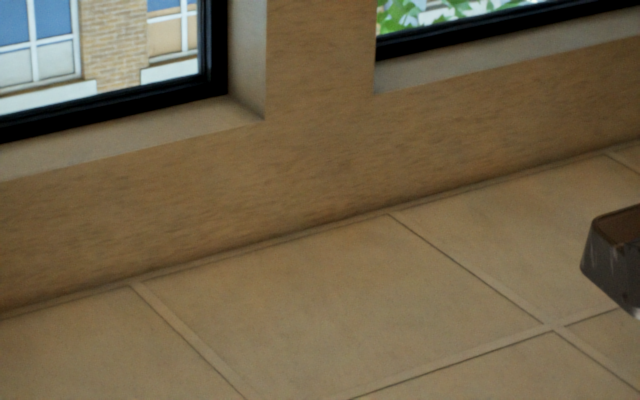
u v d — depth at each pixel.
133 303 2.912
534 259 3.097
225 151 2.968
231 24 2.995
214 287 2.972
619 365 2.762
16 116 2.881
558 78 3.368
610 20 3.516
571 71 3.380
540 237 3.179
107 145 2.870
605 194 3.359
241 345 2.793
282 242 3.132
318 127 3.066
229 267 3.041
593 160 3.508
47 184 2.784
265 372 2.718
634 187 3.392
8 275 2.833
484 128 3.318
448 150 3.291
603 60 3.418
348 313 2.899
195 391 2.661
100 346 2.778
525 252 3.122
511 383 2.705
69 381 2.677
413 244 3.141
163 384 2.677
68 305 2.900
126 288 2.960
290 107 3.003
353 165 3.165
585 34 3.433
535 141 3.424
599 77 3.438
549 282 3.018
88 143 2.875
